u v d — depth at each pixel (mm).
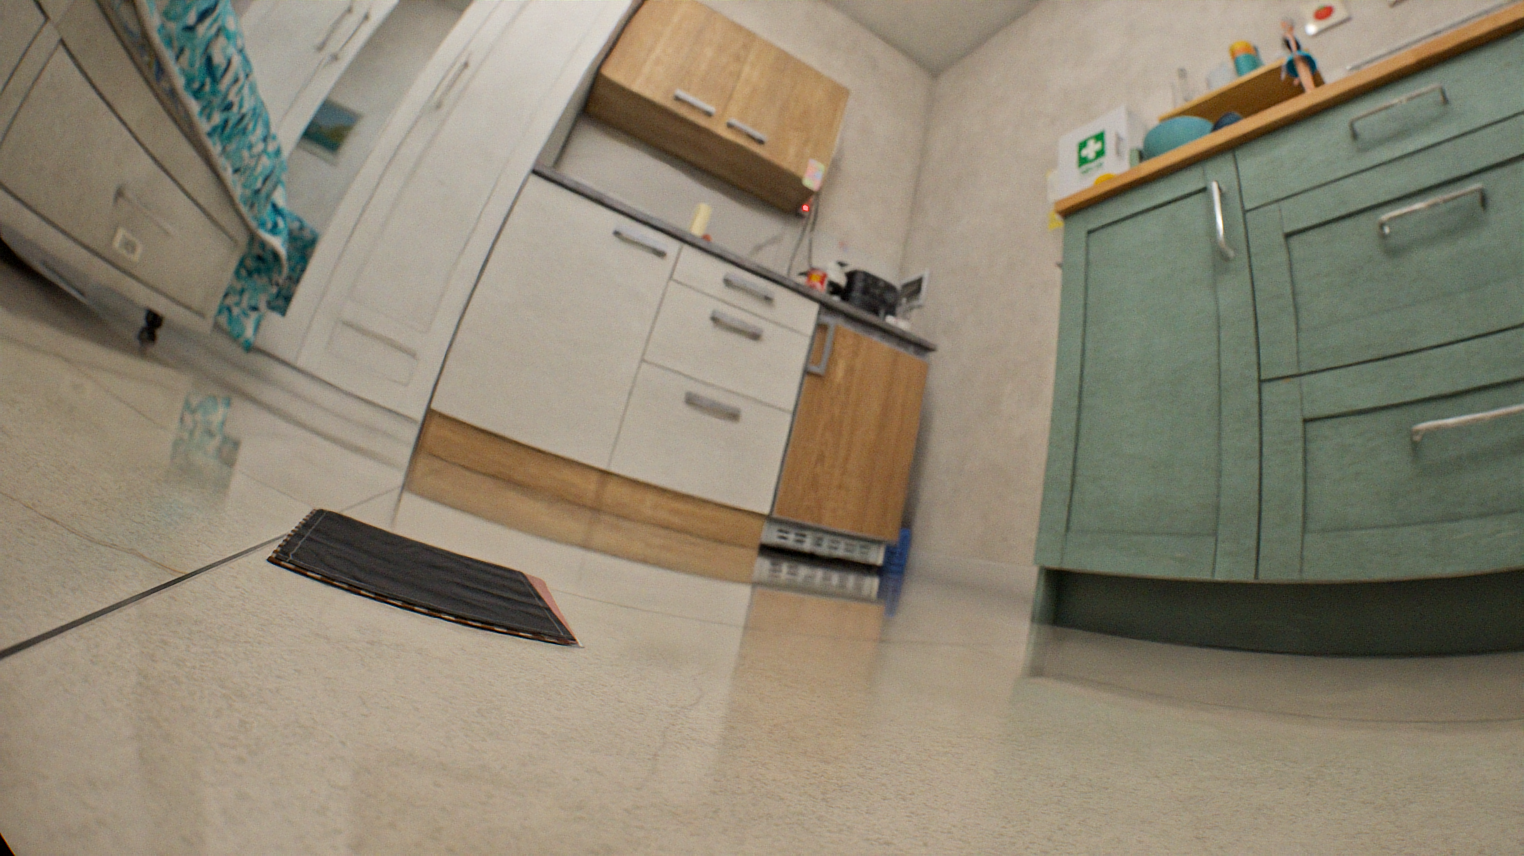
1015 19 2956
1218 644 657
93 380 175
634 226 1631
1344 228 687
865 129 3035
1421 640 431
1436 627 422
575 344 1456
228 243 700
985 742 246
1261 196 823
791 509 1701
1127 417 903
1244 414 727
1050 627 836
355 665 128
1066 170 1962
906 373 2080
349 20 1220
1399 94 643
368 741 92
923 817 153
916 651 492
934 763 210
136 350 351
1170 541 741
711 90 2173
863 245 2837
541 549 526
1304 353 681
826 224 2740
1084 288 1090
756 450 1686
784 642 424
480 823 84
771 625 487
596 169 2140
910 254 2906
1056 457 985
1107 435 922
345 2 1215
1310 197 745
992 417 1994
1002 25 3024
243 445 318
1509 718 154
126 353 306
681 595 525
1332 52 1316
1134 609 794
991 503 1829
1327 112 752
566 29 1663
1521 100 462
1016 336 2057
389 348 1190
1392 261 608
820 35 3020
